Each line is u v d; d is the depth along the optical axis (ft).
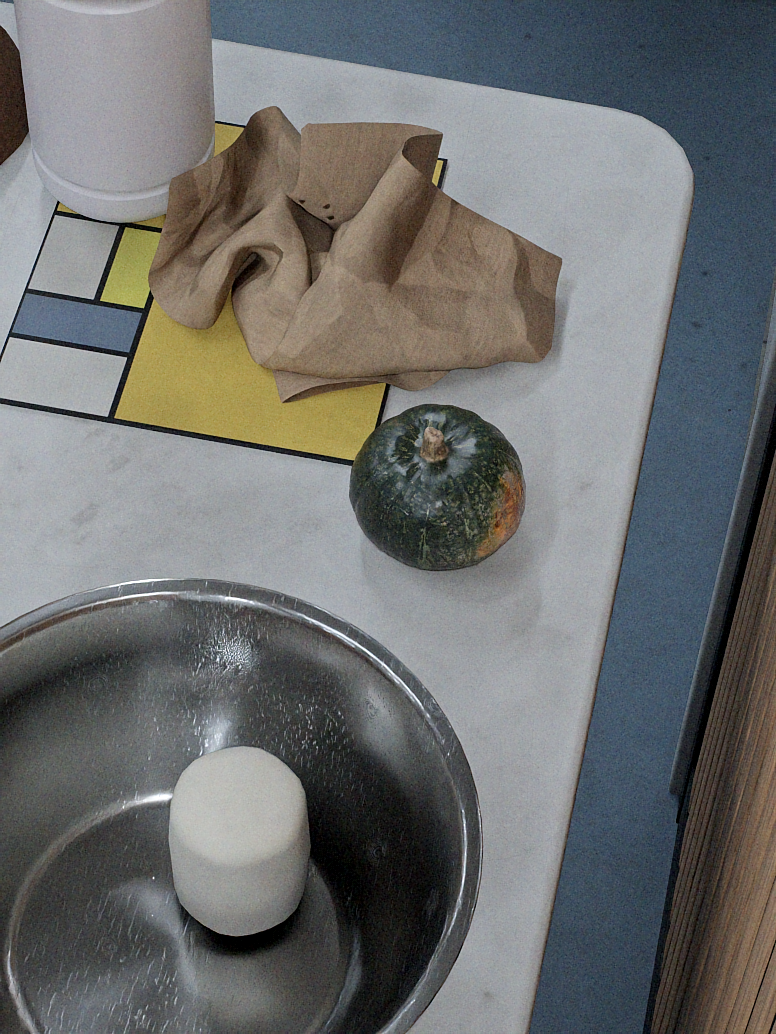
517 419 3.673
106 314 3.752
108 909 3.202
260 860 3.010
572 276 3.832
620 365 3.736
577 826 6.047
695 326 6.943
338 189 3.693
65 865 3.236
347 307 3.568
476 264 3.692
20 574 3.495
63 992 3.136
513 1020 3.137
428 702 3.070
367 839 3.204
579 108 4.034
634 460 3.642
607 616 3.491
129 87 3.585
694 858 4.913
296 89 4.040
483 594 3.498
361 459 3.463
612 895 5.945
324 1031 3.104
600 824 6.052
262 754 3.075
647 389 3.716
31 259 3.821
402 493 3.405
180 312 3.694
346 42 7.531
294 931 3.192
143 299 3.771
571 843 6.021
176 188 3.639
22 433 3.633
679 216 3.910
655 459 6.679
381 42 7.535
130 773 3.280
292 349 3.611
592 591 3.506
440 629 3.463
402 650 3.442
